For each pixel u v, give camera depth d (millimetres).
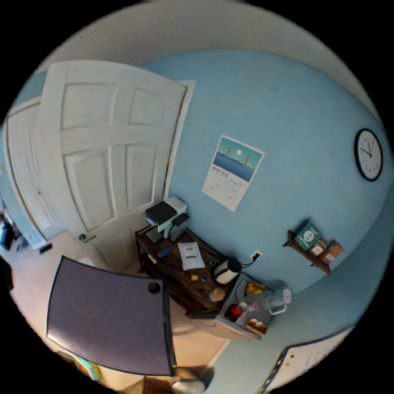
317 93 218
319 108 259
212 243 1038
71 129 302
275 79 332
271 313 518
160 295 469
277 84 343
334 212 374
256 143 573
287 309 558
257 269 830
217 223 931
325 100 205
